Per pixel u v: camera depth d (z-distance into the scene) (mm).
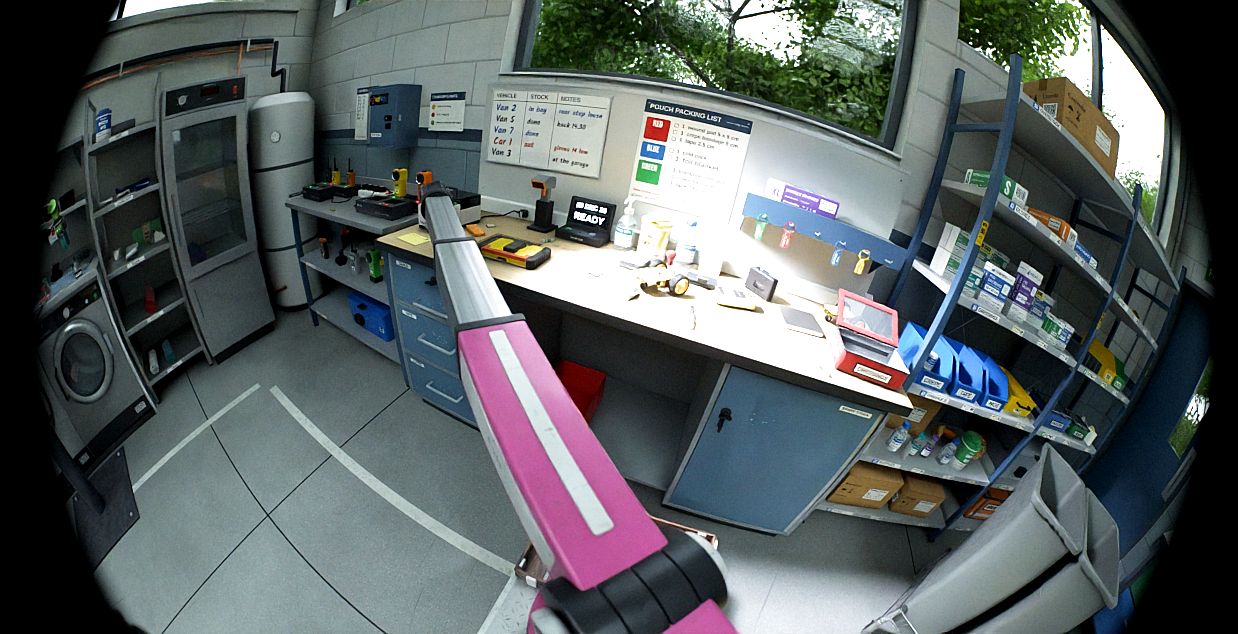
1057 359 925
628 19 4781
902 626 693
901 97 946
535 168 1412
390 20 1278
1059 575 252
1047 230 542
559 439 361
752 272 1200
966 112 788
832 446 917
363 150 1708
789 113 1055
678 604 241
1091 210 578
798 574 1078
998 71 633
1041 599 265
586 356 1769
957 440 985
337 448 1180
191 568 376
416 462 1268
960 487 1117
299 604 575
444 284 557
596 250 1295
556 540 275
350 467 1131
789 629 868
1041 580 319
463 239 652
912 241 1056
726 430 1005
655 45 5990
